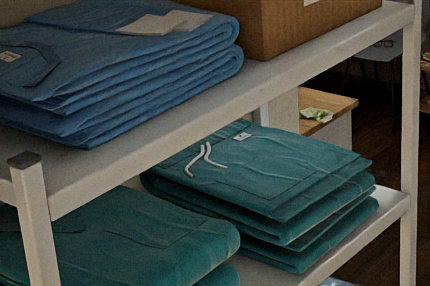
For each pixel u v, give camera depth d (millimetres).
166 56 1049
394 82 5876
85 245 1143
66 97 957
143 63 1020
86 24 1106
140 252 1120
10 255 1129
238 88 1109
